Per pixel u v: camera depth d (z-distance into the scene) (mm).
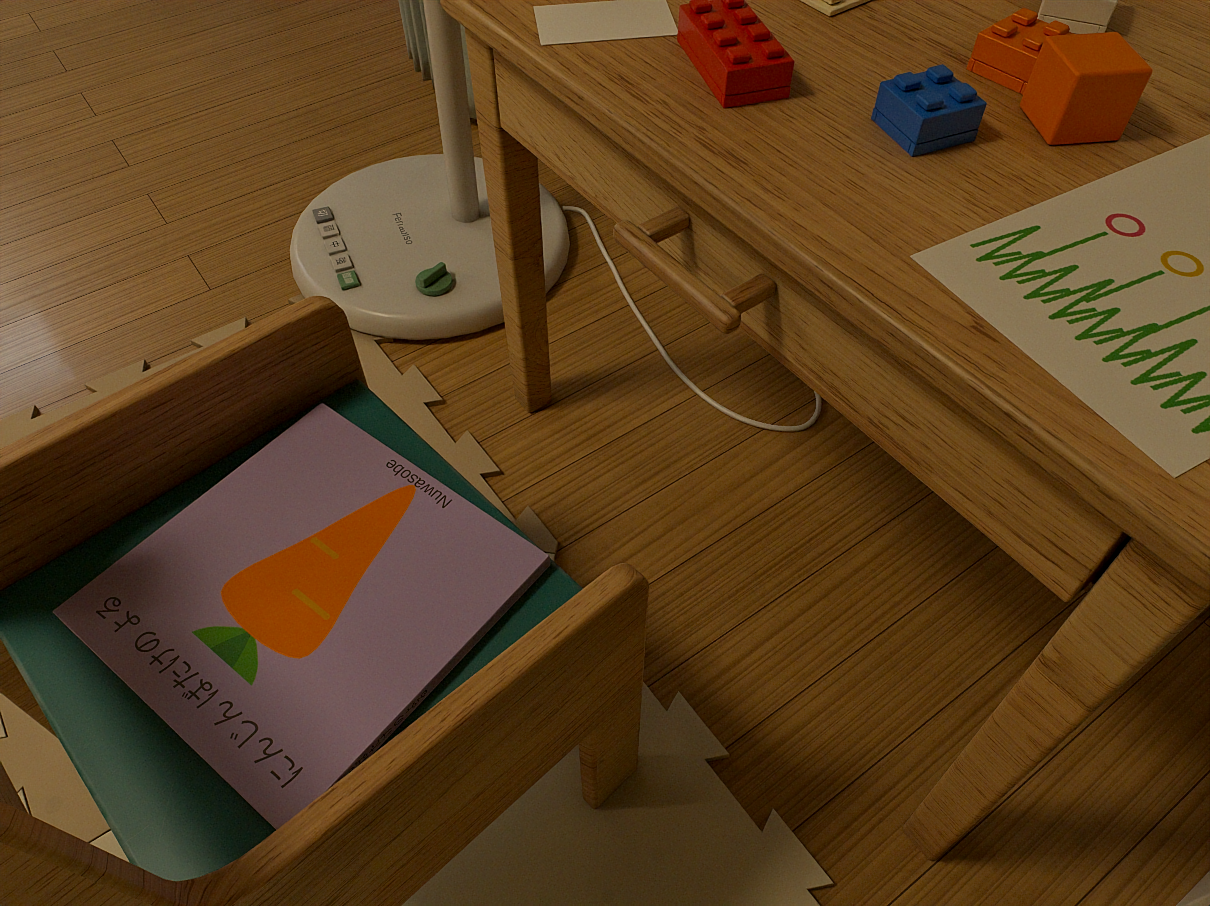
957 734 707
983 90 510
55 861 259
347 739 463
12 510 509
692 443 894
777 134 484
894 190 452
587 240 1093
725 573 800
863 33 552
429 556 532
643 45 545
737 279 504
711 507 845
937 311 396
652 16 566
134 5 1483
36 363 969
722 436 899
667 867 640
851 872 645
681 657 750
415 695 478
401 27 1430
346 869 406
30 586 534
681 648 755
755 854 645
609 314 1011
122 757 470
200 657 493
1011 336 385
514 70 602
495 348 979
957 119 462
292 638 499
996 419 369
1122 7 571
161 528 546
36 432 506
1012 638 759
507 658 423
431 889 632
